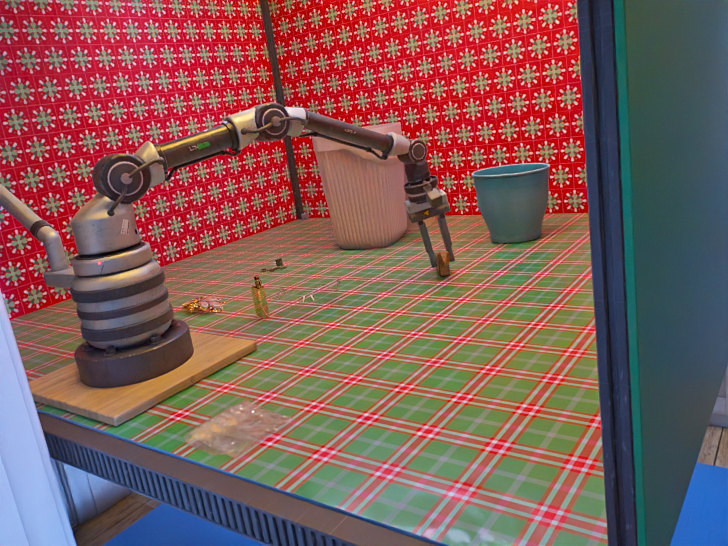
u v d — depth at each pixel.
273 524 0.621
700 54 0.541
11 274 1.478
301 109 1.087
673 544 1.385
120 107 1.692
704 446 2.098
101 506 2.233
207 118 1.929
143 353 0.935
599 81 0.365
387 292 1.253
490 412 0.737
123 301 0.932
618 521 0.437
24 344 1.271
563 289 1.117
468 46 1.740
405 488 0.618
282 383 0.902
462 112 1.806
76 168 1.598
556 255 1.333
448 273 1.300
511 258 1.361
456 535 0.543
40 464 0.820
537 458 0.634
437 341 0.969
